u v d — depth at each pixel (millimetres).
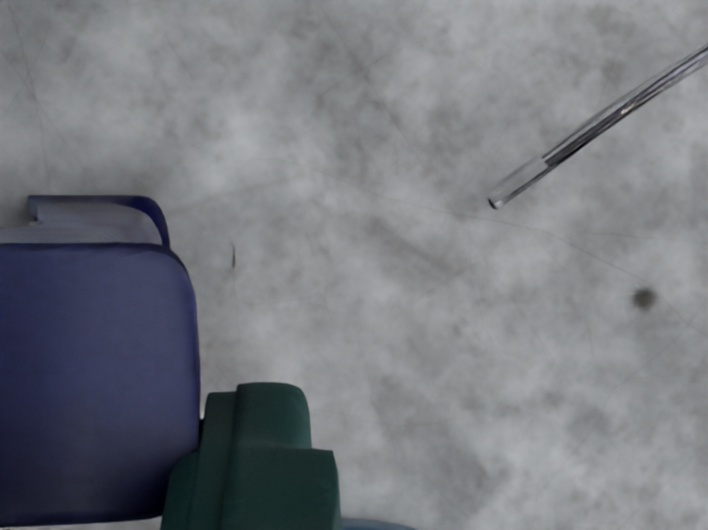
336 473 197
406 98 392
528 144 401
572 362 408
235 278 383
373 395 395
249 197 383
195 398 204
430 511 401
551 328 406
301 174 386
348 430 394
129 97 374
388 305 394
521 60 399
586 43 404
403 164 393
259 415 209
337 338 391
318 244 388
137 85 374
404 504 399
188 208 379
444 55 394
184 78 377
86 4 370
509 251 402
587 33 403
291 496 189
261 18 381
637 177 410
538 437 407
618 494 414
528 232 403
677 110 412
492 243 400
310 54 385
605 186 408
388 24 389
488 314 401
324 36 385
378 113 390
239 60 380
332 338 391
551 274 405
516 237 402
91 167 373
